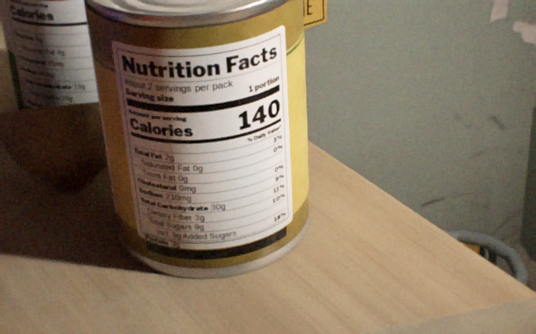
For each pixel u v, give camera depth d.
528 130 1.851
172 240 0.404
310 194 0.461
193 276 0.411
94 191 0.473
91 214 0.456
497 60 1.720
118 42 0.367
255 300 0.398
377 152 1.646
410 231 0.433
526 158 1.883
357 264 0.415
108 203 0.463
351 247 0.425
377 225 0.438
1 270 0.423
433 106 1.677
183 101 0.370
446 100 1.689
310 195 0.461
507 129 1.814
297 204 0.419
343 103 1.557
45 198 0.470
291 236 0.421
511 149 1.846
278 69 0.379
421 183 1.741
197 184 0.388
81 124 0.449
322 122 1.549
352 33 1.508
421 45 1.601
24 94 0.514
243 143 0.383
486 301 0.391
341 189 0.464
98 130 0.456
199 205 0.393
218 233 0.400
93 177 0.474
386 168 1.675
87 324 0.391
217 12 0.353
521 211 1.945
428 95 1.659
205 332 0.383
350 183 0.468
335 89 1.536
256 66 0.370
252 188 0.395
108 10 0.362
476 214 1.867
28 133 0.445
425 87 1.647
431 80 1.648
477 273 0.406
